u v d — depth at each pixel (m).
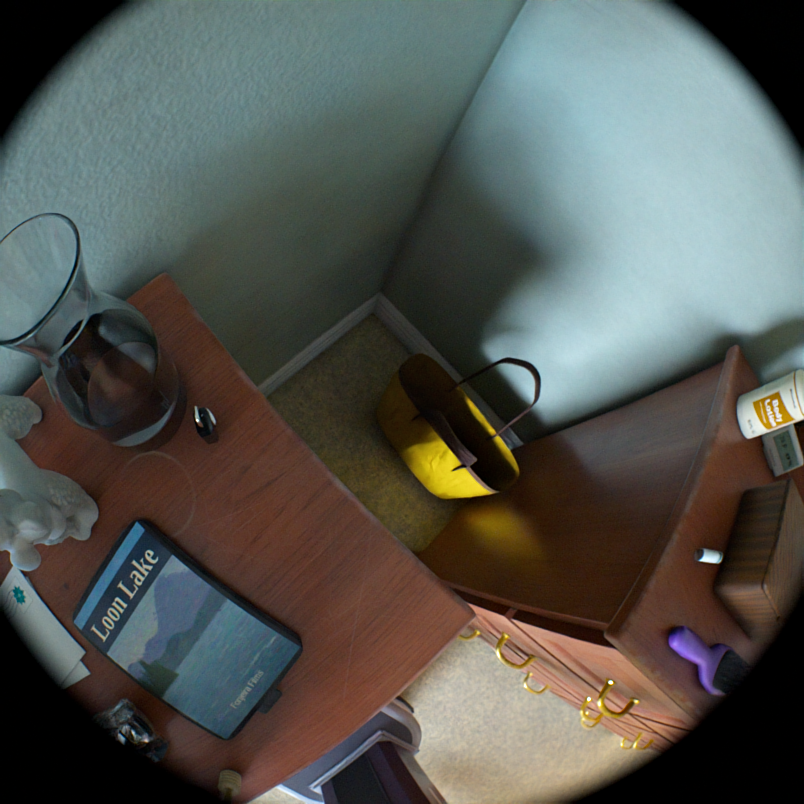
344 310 1.094
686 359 0.600
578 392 0.870
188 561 0.267
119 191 0.260
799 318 0.376
